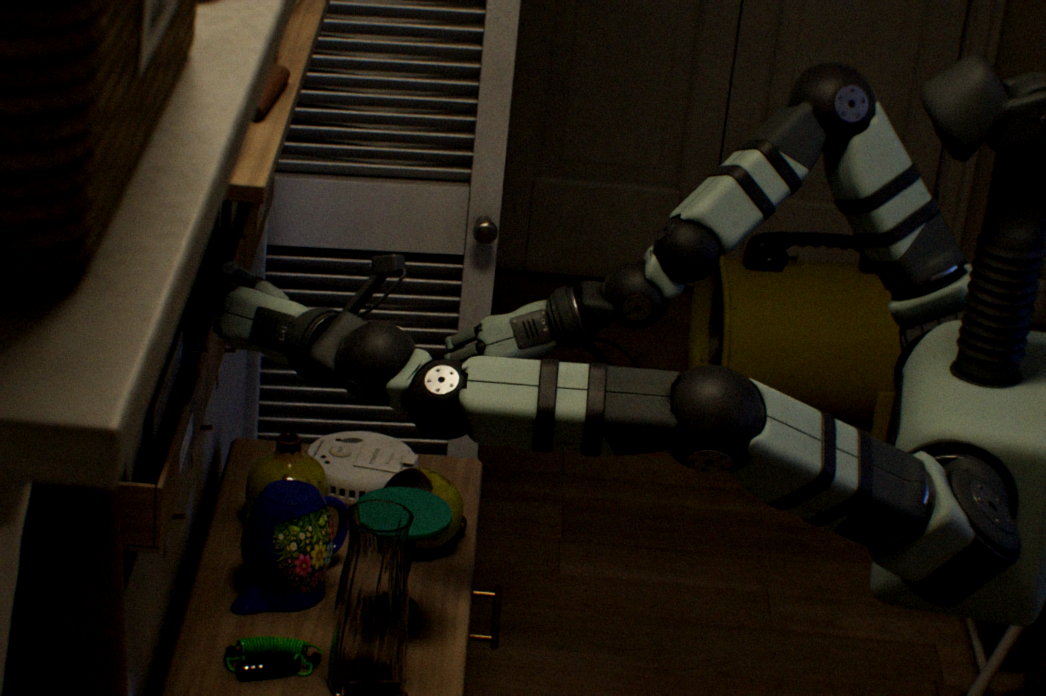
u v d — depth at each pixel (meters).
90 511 1.343
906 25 5.201
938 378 2.332
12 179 0.705
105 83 0.729
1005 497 2.209
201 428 2.369
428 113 3.237
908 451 2.243
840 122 2.459
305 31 2.285
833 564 4.407
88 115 0.716
